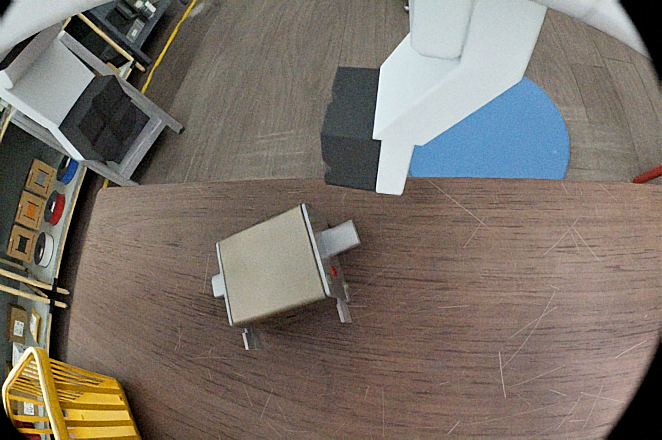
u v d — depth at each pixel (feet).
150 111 4.161
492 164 1.422
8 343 4.675
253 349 0.495
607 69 2.502
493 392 0.375
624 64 2.390
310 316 0.528
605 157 2.323
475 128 1.516
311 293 0.439
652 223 0.327
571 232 0.401
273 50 4.649
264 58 4.656
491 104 1.518
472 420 0.370
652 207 0.333
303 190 0.615
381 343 0.469
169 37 6.555
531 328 0.385
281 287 0.459
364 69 0.188
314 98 3.956
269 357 0.528
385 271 0.507
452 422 0.382
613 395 0.275
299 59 4.337
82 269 0.843
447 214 0.498
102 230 0.851
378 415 0.428
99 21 4.882
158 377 0.601
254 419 0.495
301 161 3.694
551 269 0.400
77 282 0.837
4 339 4.587
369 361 0.466
